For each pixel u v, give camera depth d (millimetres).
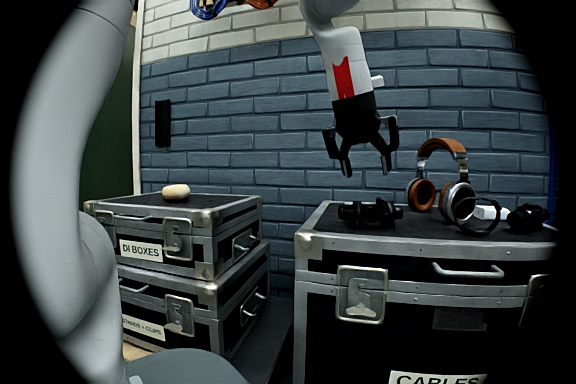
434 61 812
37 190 129
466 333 381
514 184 772
